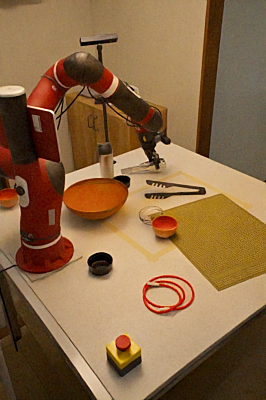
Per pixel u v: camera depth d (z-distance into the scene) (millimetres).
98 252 1372
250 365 1731
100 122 2764
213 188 1787
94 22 2973
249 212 1610
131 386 991
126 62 2842
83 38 1701
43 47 2839
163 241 1471
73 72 1375
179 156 2088
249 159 3128
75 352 1083
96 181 1716
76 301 1235
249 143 3030
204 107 2431
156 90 2693
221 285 1263
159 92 2676
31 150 1171
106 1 2779
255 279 1284
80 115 2956
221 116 2673
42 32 2794
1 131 1234
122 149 2666
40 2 2711
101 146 1768
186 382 1674
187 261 1370
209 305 1198
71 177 1941
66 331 1140
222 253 1395
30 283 1314
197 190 1778
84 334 1127
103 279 1312
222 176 1879
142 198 1741
